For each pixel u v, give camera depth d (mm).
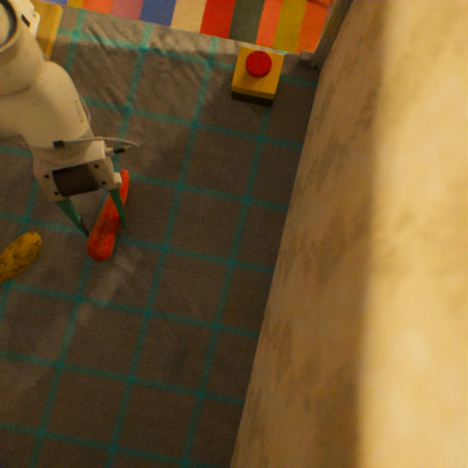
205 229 711
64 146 520
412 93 234
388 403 173
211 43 737
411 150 214
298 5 1702
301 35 1693
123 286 703
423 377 151
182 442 684
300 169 678
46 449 682
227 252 709
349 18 541
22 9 675
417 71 234
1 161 717
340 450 214
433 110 199
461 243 146
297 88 732
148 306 701
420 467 139
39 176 559
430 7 239
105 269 705
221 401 690
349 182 328
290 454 313
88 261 705
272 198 717
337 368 249
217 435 686
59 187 557
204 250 709
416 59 241
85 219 711
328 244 348
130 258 706
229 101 729
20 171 716
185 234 710
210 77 732
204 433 686
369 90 337
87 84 729
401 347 173
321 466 238
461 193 155
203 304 702
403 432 155
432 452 134
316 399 279
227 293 703
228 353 696
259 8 1700
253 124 726
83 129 534
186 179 718
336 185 373
